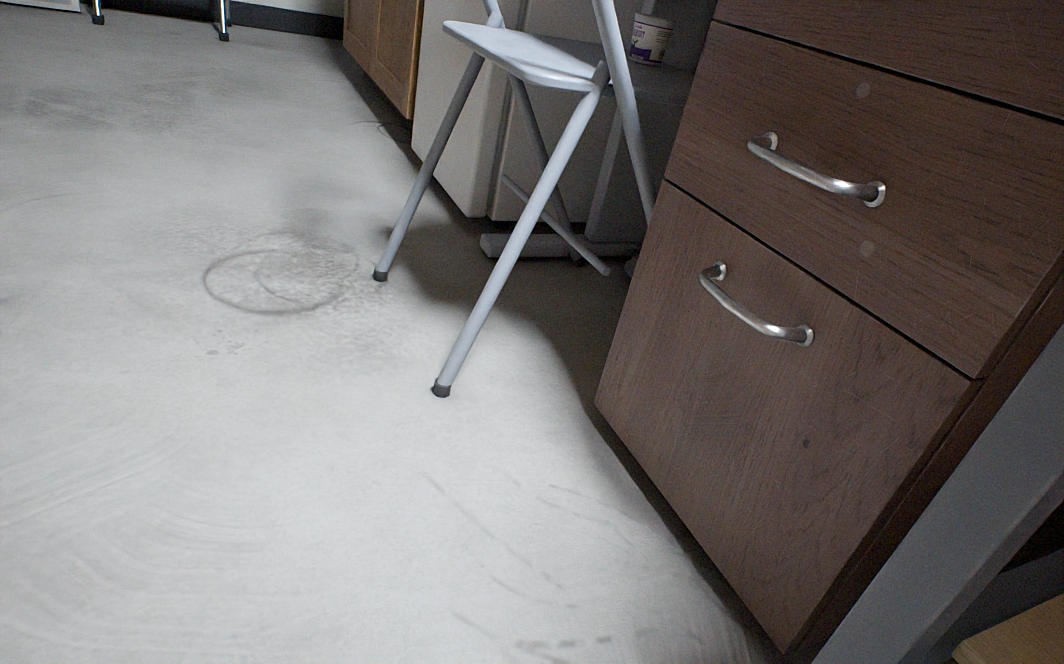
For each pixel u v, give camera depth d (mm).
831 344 561
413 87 1725
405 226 1135
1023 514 335
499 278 855
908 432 502
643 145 811
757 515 653
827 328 563
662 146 1369
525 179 1414
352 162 1688
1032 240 417
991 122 435
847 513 557
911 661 419
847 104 531
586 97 771
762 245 625
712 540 717
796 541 609
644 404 818
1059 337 315
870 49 510
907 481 514
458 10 1364
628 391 848
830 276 557
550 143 1389
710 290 631
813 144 563
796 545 610
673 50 1253
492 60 818
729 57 647
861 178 524
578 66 841
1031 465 329
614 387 878
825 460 574
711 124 677
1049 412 320
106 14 2582
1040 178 411
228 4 2806
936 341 478
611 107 1402
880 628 413
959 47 450
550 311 1209
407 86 1734
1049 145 405
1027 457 331
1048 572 549
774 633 642
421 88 1631
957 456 524
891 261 506
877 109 507
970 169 449
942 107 463
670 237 750
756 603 662
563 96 1341
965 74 448
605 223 1422
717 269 667
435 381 920
